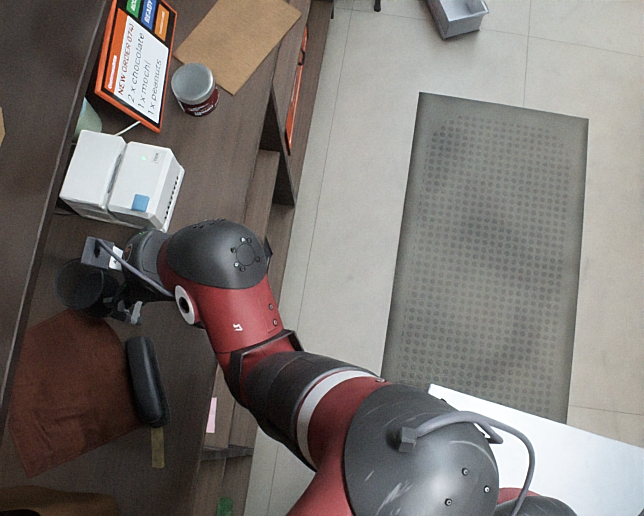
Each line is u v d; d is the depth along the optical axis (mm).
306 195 2158
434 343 2060
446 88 2240
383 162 2183
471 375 2041
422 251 2119
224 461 1512
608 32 2295
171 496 1101
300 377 579
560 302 2089
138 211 1099
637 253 2128
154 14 1207
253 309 766
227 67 1257
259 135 1236
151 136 1231
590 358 2058
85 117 1161
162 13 1227
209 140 1230
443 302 2086
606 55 2275
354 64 2256
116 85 1112
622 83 2253
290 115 1987
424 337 2064
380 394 465
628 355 2060
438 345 2059
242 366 761
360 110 2220
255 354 767
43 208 720
